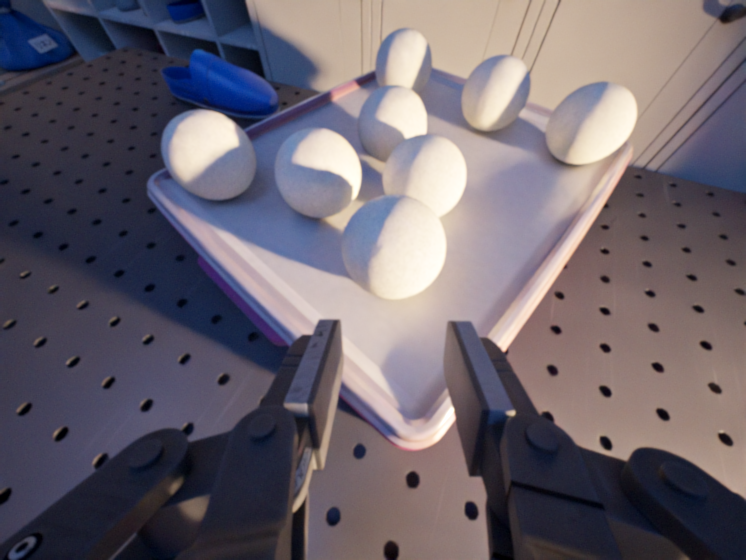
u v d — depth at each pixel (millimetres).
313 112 354
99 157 490
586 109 253
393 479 247
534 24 480
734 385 295
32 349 306
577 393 288
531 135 331
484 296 214
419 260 164
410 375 178
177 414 273
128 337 315
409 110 260
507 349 314
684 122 501
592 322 331
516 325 190
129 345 310
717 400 286
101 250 380
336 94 369
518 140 328
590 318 334
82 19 1176
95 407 276
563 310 339
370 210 170
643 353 312
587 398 286
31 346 308
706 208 438
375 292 181
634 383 294
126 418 271
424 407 167
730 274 371
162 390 285
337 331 89
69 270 362
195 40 1106
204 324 324
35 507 235
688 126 503
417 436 153
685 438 268
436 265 174
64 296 342
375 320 200
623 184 467
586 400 285
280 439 52
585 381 295
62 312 330
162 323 324
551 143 287
